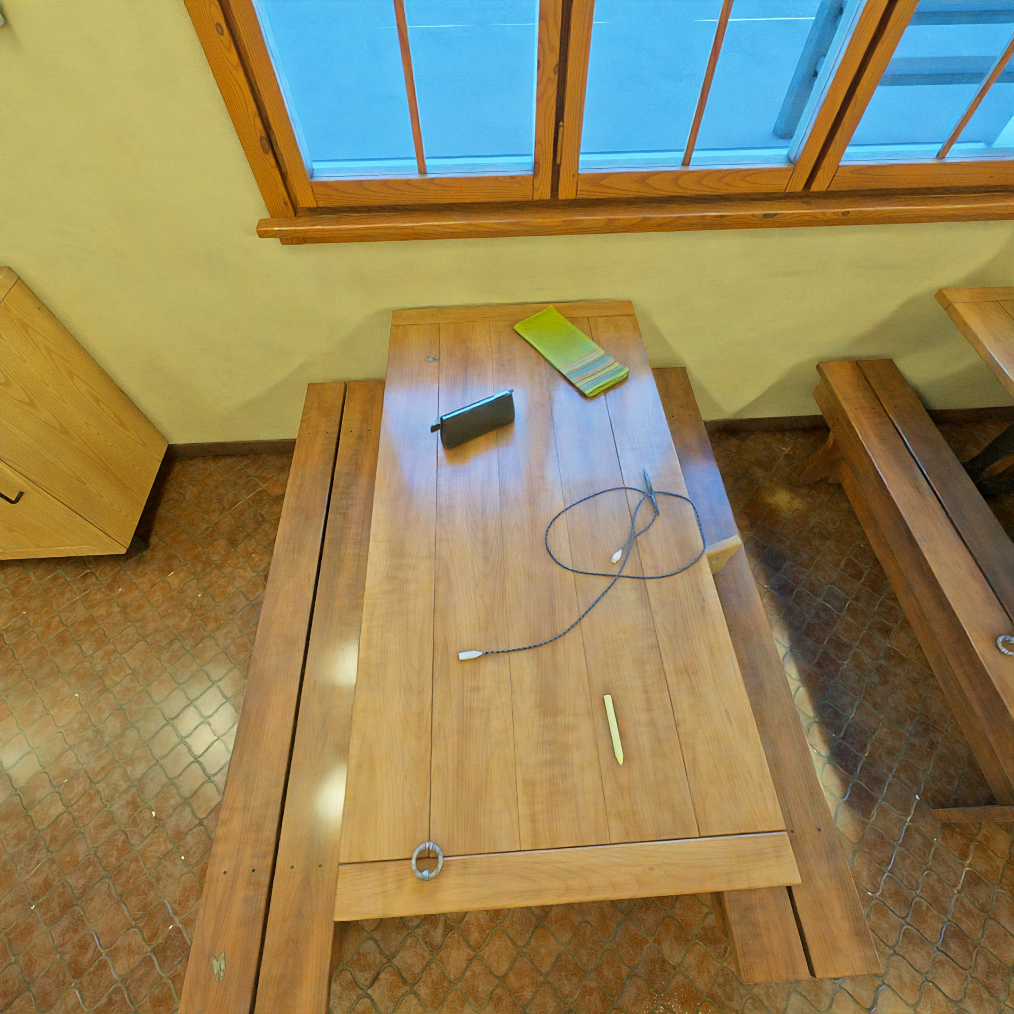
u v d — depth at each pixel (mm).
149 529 2032
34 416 1517
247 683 1279
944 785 1551
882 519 1623
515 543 1157
